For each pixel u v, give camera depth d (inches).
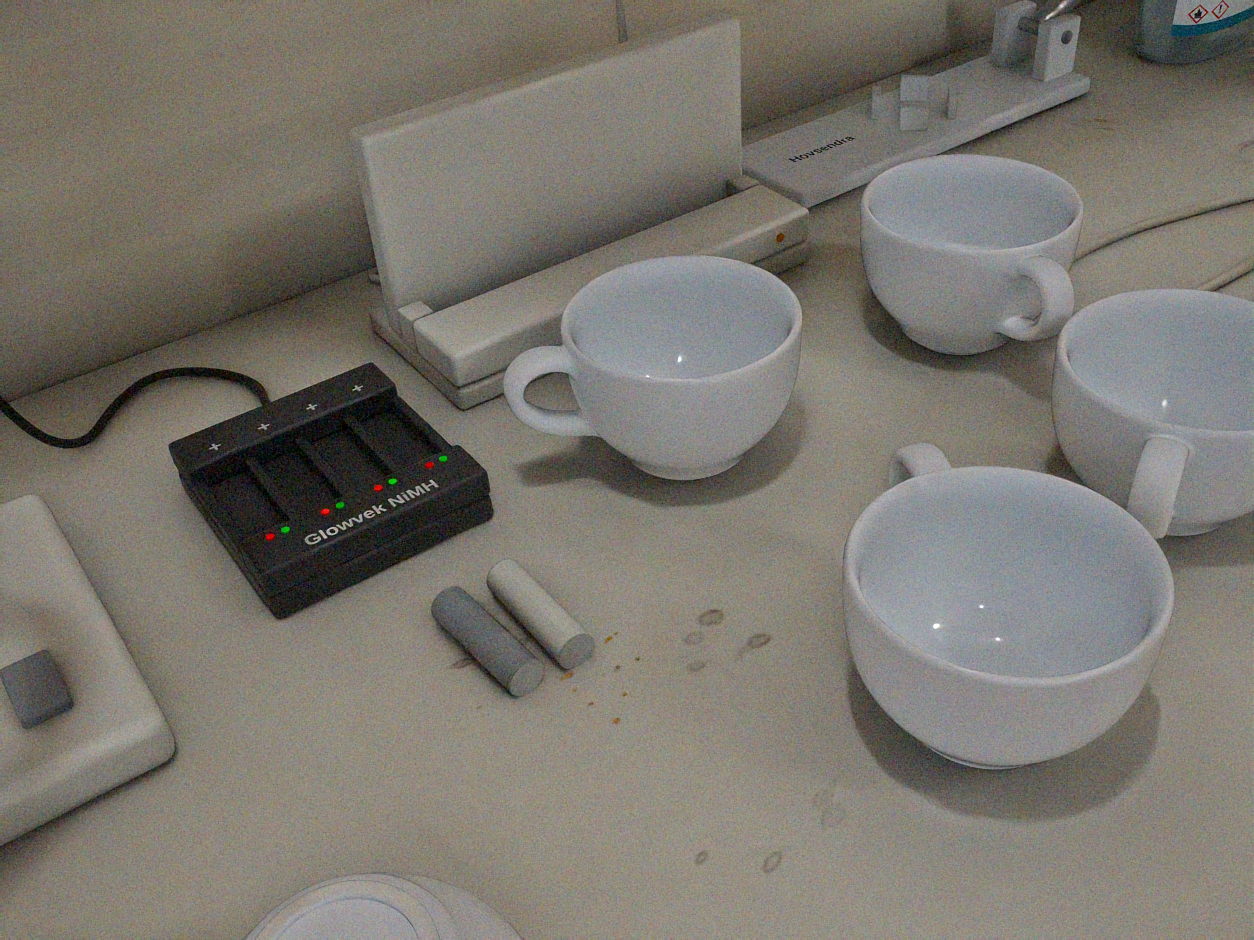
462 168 21.83
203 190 23.39
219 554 19.36
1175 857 14.24
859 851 14.55
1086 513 15.36
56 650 16.72
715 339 20.94
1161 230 25.20
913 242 20.31
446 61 24.98
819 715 16.16
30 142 21.27
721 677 16.73
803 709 16.22
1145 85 30.71
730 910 14.07
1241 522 18.45
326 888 11.65
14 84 20.70
